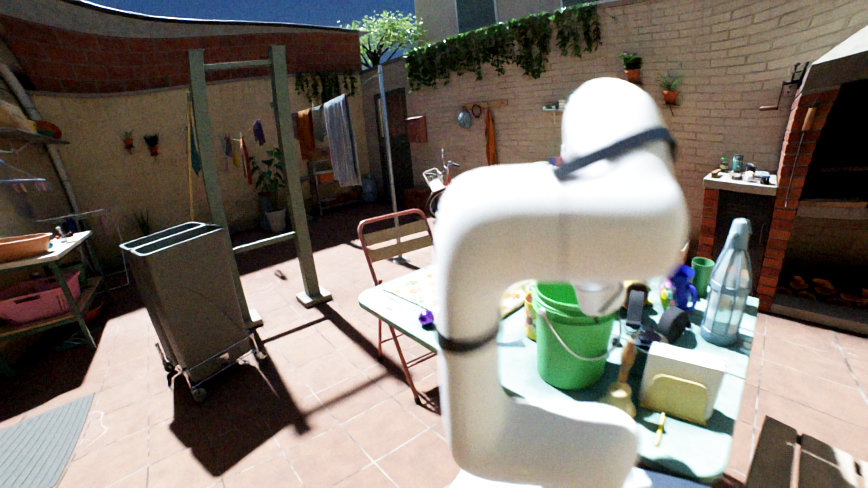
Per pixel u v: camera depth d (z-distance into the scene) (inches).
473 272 9.11
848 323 66.21
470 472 11.00
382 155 256.33
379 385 73.24
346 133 150.04
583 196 8.09
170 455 52.48
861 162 62.89
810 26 75.67
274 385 74.01
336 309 108.29
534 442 10.39
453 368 9.97
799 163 64.89
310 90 230.85
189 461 51.52
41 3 139.15
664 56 103.65
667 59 103.20
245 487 47.45
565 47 132.86
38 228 113.45
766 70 82.27
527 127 159.81
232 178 209.60
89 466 50.55
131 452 52.74
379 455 55.08
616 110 8.78
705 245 87.69
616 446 9.64
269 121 217.64
